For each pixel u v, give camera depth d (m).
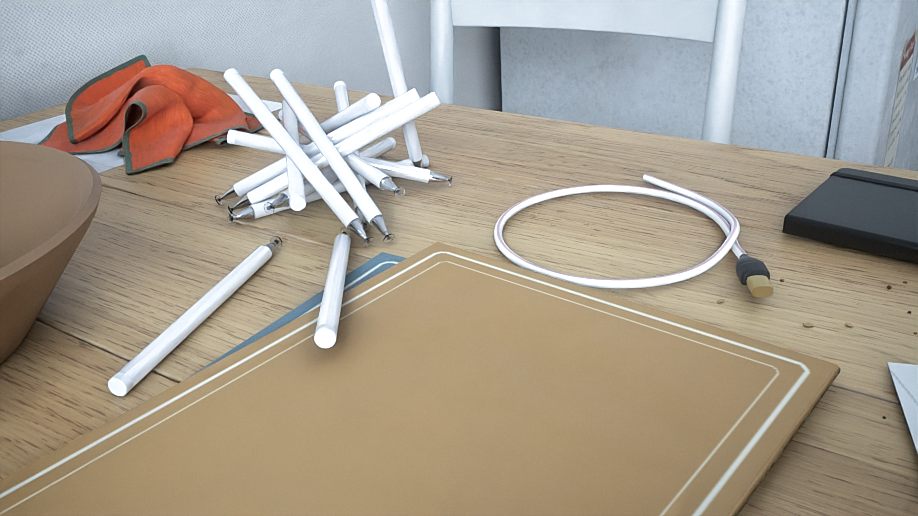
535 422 0.313
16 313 0.352
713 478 0.282
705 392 0.325
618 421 0.311
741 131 1.220
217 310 0.420
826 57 1.118
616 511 0.270
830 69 1.121
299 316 0.402
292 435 0.313
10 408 0.353
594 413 0.316
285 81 0.534
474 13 0.938
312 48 1.073
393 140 0.609
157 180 0.593
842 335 0.373
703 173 0.554
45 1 0.780
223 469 0.298
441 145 0.631
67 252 0.363
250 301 0.427
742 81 1.192
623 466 0.289
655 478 0.283
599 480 0.284
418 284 0.415
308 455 0.303
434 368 0.349
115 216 0.537
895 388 0.336
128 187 0.583
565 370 0.343
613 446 0.299
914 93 1.339
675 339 0.359
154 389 0.361
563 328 0.372
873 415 0.322
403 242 0.481
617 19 0.873
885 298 0.399
